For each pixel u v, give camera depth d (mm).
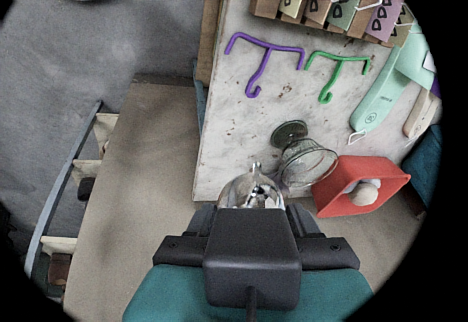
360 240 504
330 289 64
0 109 1061
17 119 1125
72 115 1162
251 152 394
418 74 245
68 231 2126
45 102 1082
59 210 1823
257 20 238
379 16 201
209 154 384
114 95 1113
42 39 866
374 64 293
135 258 410
